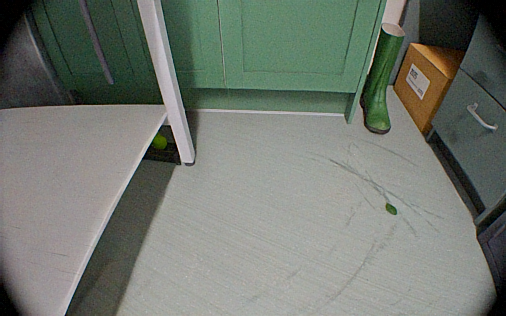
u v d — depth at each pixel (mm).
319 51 830
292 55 849
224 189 779
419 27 1065
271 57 860
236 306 533
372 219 693
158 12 513
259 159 879
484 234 597
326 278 576
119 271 587
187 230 675
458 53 1028
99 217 436
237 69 893
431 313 501
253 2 733
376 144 935
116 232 668
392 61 908
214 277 581
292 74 892
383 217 697
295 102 1047
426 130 980
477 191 662
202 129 1013
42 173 518
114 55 876
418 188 773
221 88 1025
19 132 641
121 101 1103
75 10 758
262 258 616
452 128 763
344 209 720
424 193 757
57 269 360
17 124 673
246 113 1097
